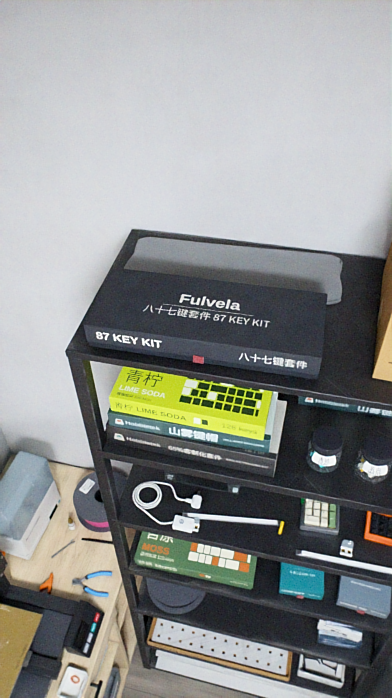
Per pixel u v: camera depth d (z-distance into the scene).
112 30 1.025
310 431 1.261
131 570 1.649
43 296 1.546
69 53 1.072
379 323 1.031
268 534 1.415
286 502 1.475
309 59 0.979
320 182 1.128
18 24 1.058
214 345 0.959
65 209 1.326
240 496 1.491
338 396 0.941
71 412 1.899
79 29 1.038
